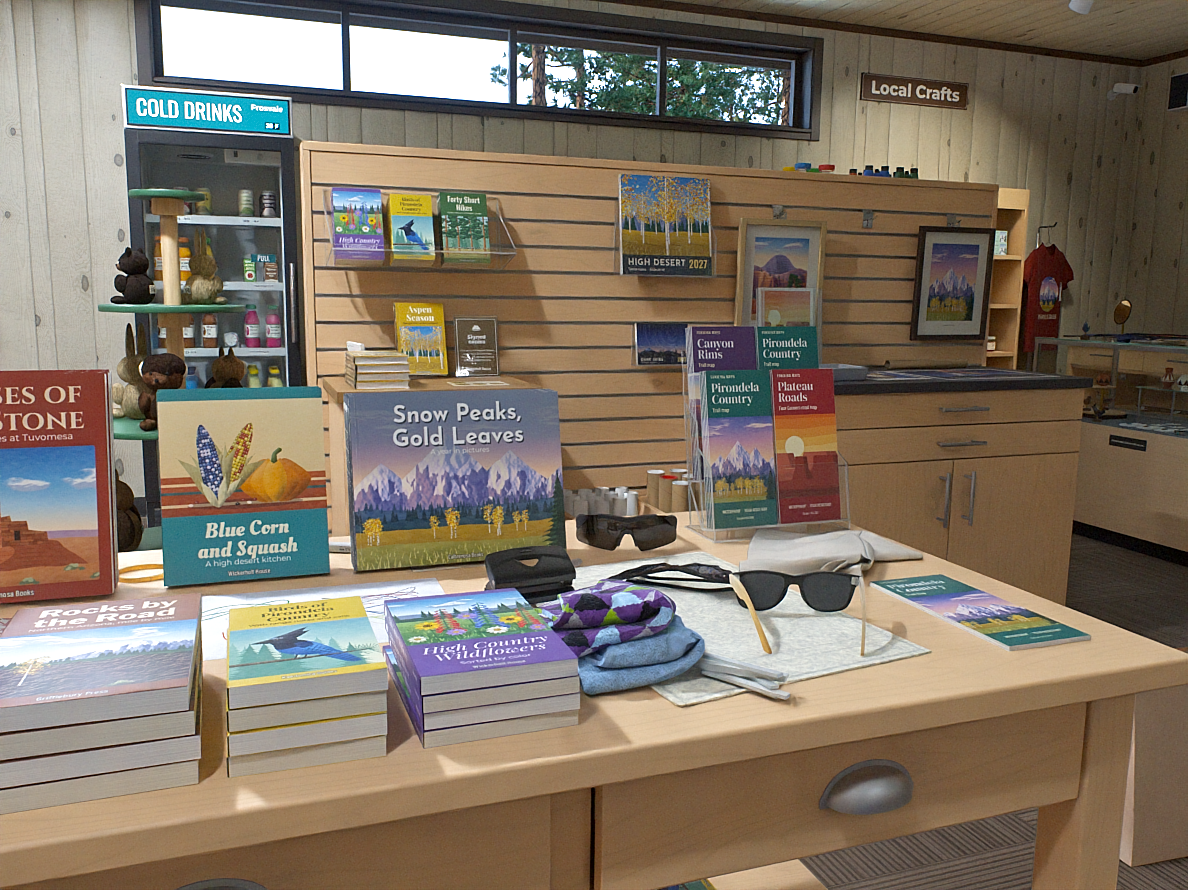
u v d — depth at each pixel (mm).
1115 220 6827
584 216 3002
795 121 5992
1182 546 4225
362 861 757
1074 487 3184
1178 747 2041
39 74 4493
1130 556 4424
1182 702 2049
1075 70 6516
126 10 4575
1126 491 4480
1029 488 3118
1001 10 5563
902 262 3426
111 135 4630
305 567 1210
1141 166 6734
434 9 5090
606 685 871
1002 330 6283
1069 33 6031
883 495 2925
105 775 688
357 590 1168
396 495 1250
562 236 2987
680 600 1141
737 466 1441
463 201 2810
